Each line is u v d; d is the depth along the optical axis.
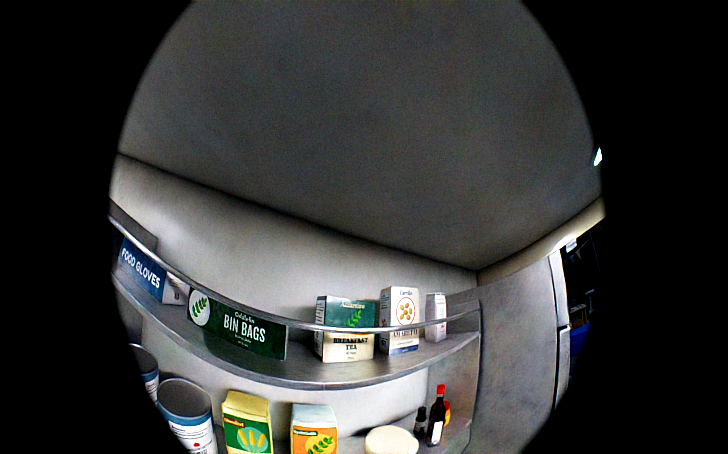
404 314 0.389
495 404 0.192
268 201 0.444
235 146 0.262
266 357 0.193
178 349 0.147
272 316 0.163
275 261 0.435
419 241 0.608
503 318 0.328
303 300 0.437
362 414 0.351
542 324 0.165
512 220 0.410
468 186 0.327
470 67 0.121
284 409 0.264
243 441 0.088
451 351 0.291
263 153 0.292
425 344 0.417
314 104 0.214
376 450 0.197
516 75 0.085
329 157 0.310
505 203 0.343
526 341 0.203
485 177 0.288
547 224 0.373
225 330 0.174
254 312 0.152
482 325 0.406
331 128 0.254
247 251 0.398
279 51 0.131
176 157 0.225
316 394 0.332
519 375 0.170
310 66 0.160
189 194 0.316
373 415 0.361
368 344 0.318
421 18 0.091
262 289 0.386
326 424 0.200
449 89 0.164
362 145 0.282
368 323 0.338
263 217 0.459
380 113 0.225
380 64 0.158
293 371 0.178
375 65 0.160
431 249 0.672
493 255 0.747
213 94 0.146
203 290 0.120
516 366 0.198
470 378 0.331
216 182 0.356
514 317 0.285
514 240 0.556
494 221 0.436
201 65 0.089
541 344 0.142
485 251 0.687
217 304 0.184
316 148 0.291
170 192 0.259
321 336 0.282
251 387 0.248
